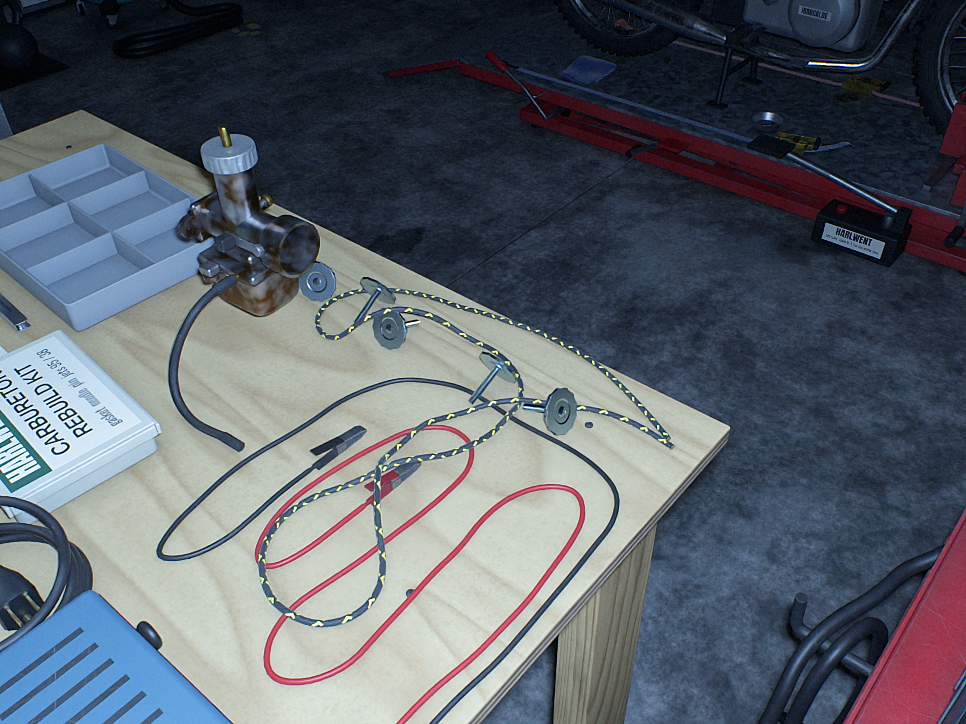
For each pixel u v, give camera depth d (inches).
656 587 63.53
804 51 137.42
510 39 125.47
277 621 22.55
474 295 90.68
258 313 29.76
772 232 98.62
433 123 120.81
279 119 122.61
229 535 24.64
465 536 24.50
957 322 85.90
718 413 76.94
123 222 37.35
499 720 56.20
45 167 39.02
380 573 23.55
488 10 153.77
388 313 30.53
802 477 71.19
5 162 41.94
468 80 131.45
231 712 20.87
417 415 28.38
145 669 18.69
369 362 30.41
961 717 20.82
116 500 25.90
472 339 30.89
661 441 27.12
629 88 112.20
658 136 106.26
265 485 26.23
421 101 126.21
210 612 22.95
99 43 145.29
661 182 107.50
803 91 110.57
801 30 96.02
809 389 79.05
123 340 31.57
